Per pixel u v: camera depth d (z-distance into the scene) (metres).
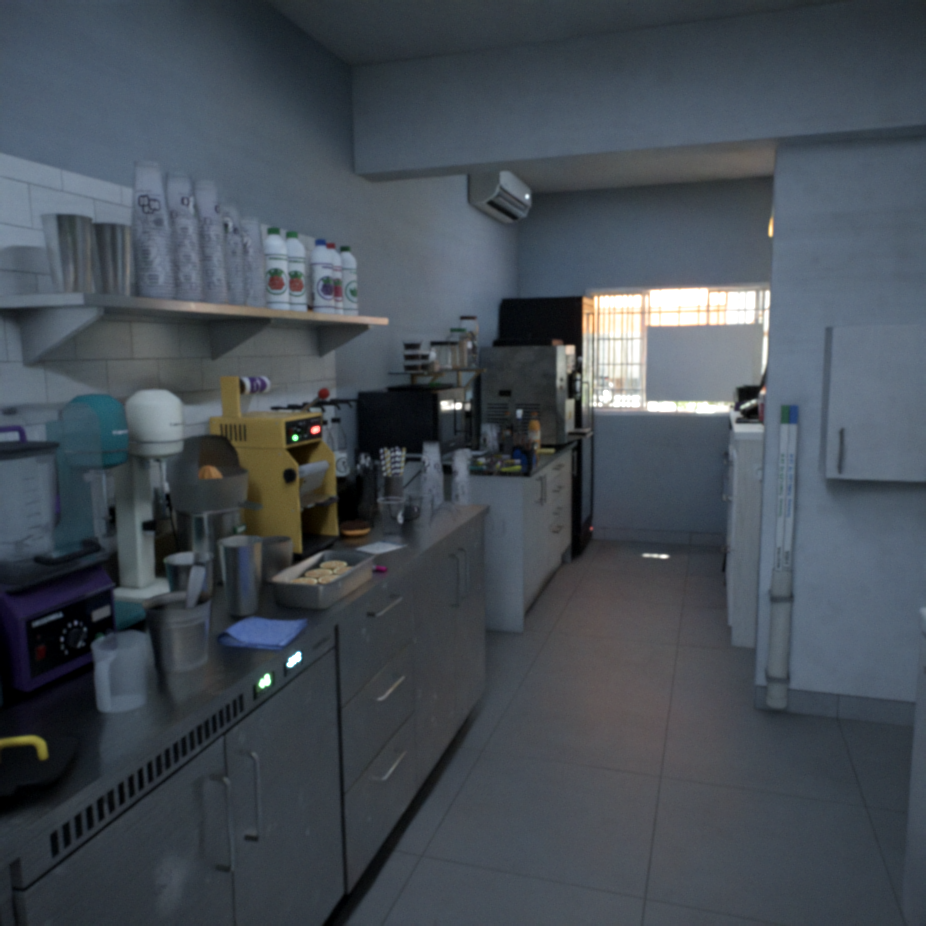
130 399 1.888
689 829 2.505
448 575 2.747
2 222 1.732
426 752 2.584
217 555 2.090
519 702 3.422
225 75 2.495
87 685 1.481
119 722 1.330
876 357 2.840
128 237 1.865
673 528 6.133
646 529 6.198
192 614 1.523
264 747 1.629
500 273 5.720
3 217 1.734
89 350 1.984
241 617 1.850
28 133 1.793
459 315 4.838
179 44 2.280
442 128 3.252
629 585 5.087
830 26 2.786
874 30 2.748
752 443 3.870
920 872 1.913
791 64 2.839
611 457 6.203
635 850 2.404
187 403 2.360
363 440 3.453
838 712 3.231
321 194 3.118
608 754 2.974
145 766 1.283
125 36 2.074
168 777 1.344
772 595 3.191
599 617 4.490
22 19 1.769
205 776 1.438
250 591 1.857
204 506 2.056
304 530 2.567
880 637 3.151
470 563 2.997
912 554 3.075
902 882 2.245
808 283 3.055
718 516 6.019
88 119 1.961
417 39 3.050
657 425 6.063
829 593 3.186
